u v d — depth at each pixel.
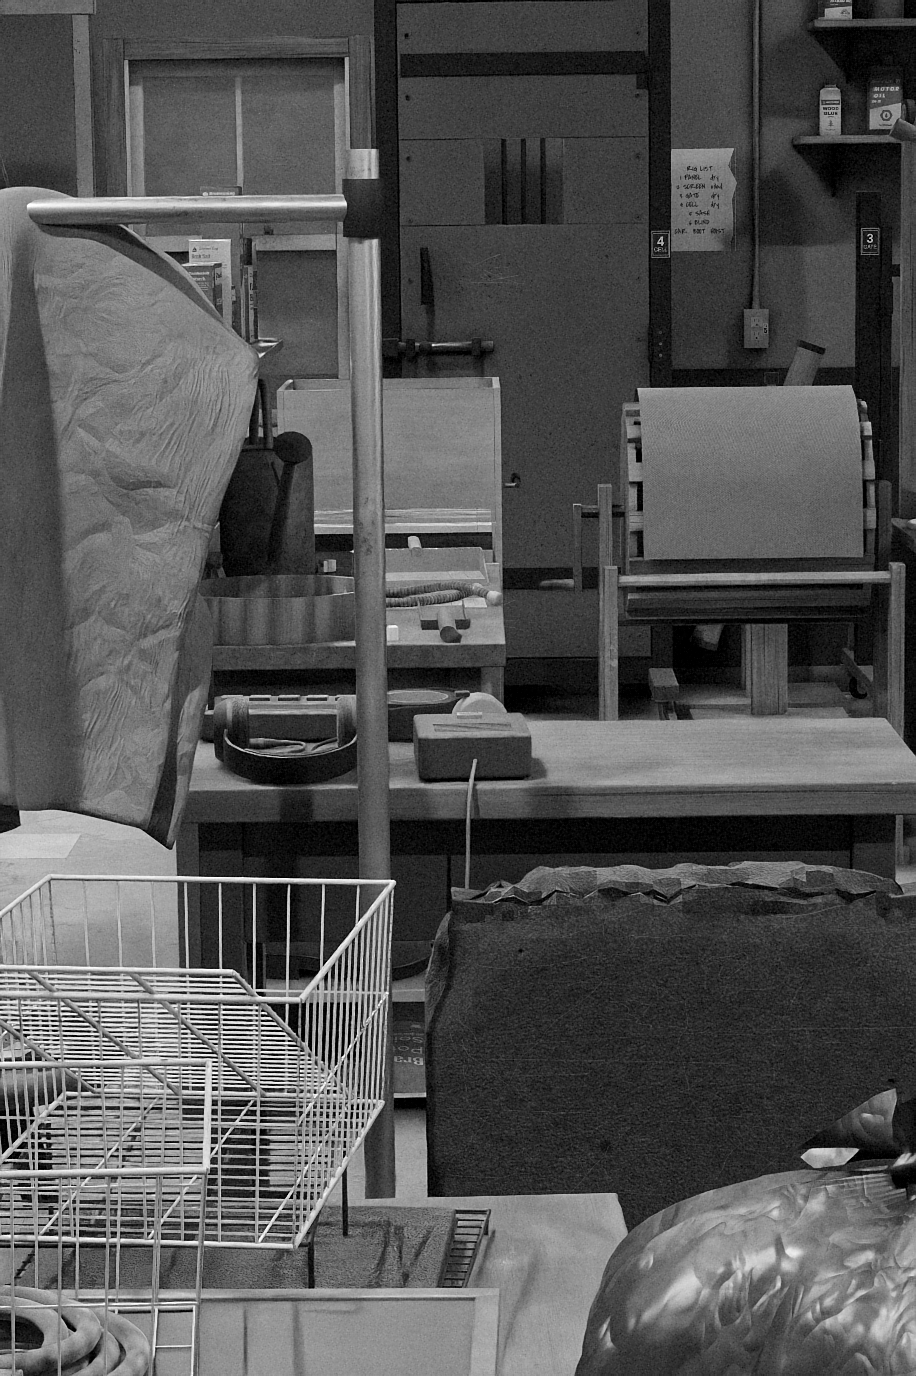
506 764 3.826
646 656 9.695
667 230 9.485
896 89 9.852
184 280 3.552
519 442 9.576
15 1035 2.865
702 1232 2.137
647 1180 3.688
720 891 3.649
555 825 3.859
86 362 3.516
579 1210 3.315
